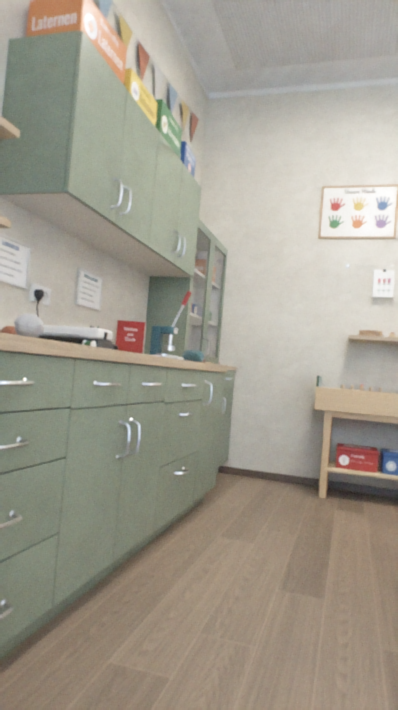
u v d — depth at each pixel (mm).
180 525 2737
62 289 2515
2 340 1183
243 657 1505
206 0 3401
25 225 2204
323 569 2269
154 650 1503
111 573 2031
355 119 4152
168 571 2099
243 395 4288
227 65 4093
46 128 1949
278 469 4170
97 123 2078
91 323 2815
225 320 4369
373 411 3578
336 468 3680
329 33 3621
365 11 3380
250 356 4289
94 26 2080
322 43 3733
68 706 1228
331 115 4209
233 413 4303
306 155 4250
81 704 1239
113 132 2214
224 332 4366
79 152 1964
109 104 2163
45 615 1597
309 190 4226
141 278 3420
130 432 1843
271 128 4349
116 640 1540
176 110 3818
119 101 2246
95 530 1727
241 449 4267
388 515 3333
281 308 4237
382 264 4028
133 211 2462
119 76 2289
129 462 1959
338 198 4147
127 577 2005
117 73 2272
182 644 1548
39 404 1363
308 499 3593
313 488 3979
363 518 3204
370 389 3846
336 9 3384
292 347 4193
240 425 4281
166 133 2881
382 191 4052
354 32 3589
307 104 4272
